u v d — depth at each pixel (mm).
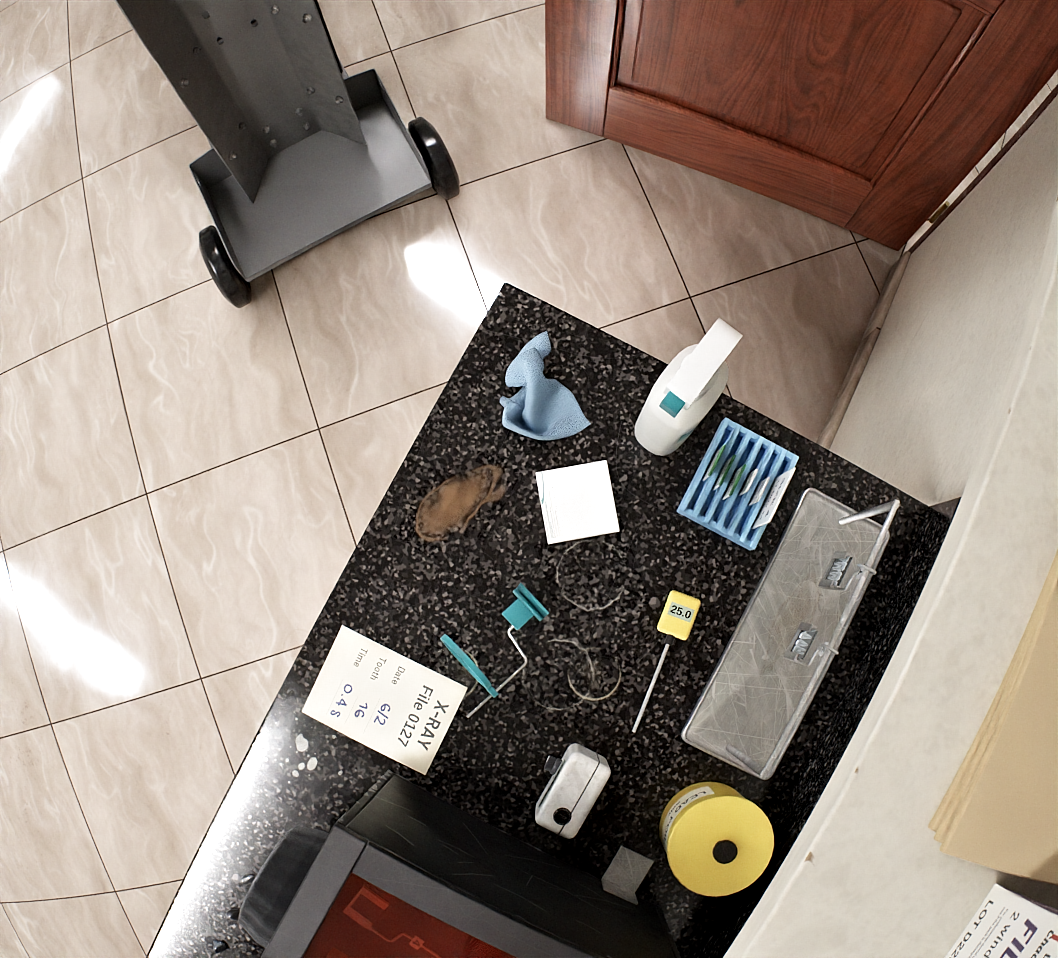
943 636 312
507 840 890
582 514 966
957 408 1070
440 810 879
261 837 924
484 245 1928
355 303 1915
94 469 1873
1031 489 320
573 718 938
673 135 1830
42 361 1921
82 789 1753
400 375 1885
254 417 1881
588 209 1935
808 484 972
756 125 1675
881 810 302
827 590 949
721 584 957
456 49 2017
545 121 1975
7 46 2099
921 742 306
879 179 1659
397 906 900
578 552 968
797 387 1855
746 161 1811
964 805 288
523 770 931
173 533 1844
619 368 1000
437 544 974
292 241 1810
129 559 1837
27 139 2031
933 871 296
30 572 1839
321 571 1822
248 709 1778
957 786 298
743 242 1912
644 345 1880
